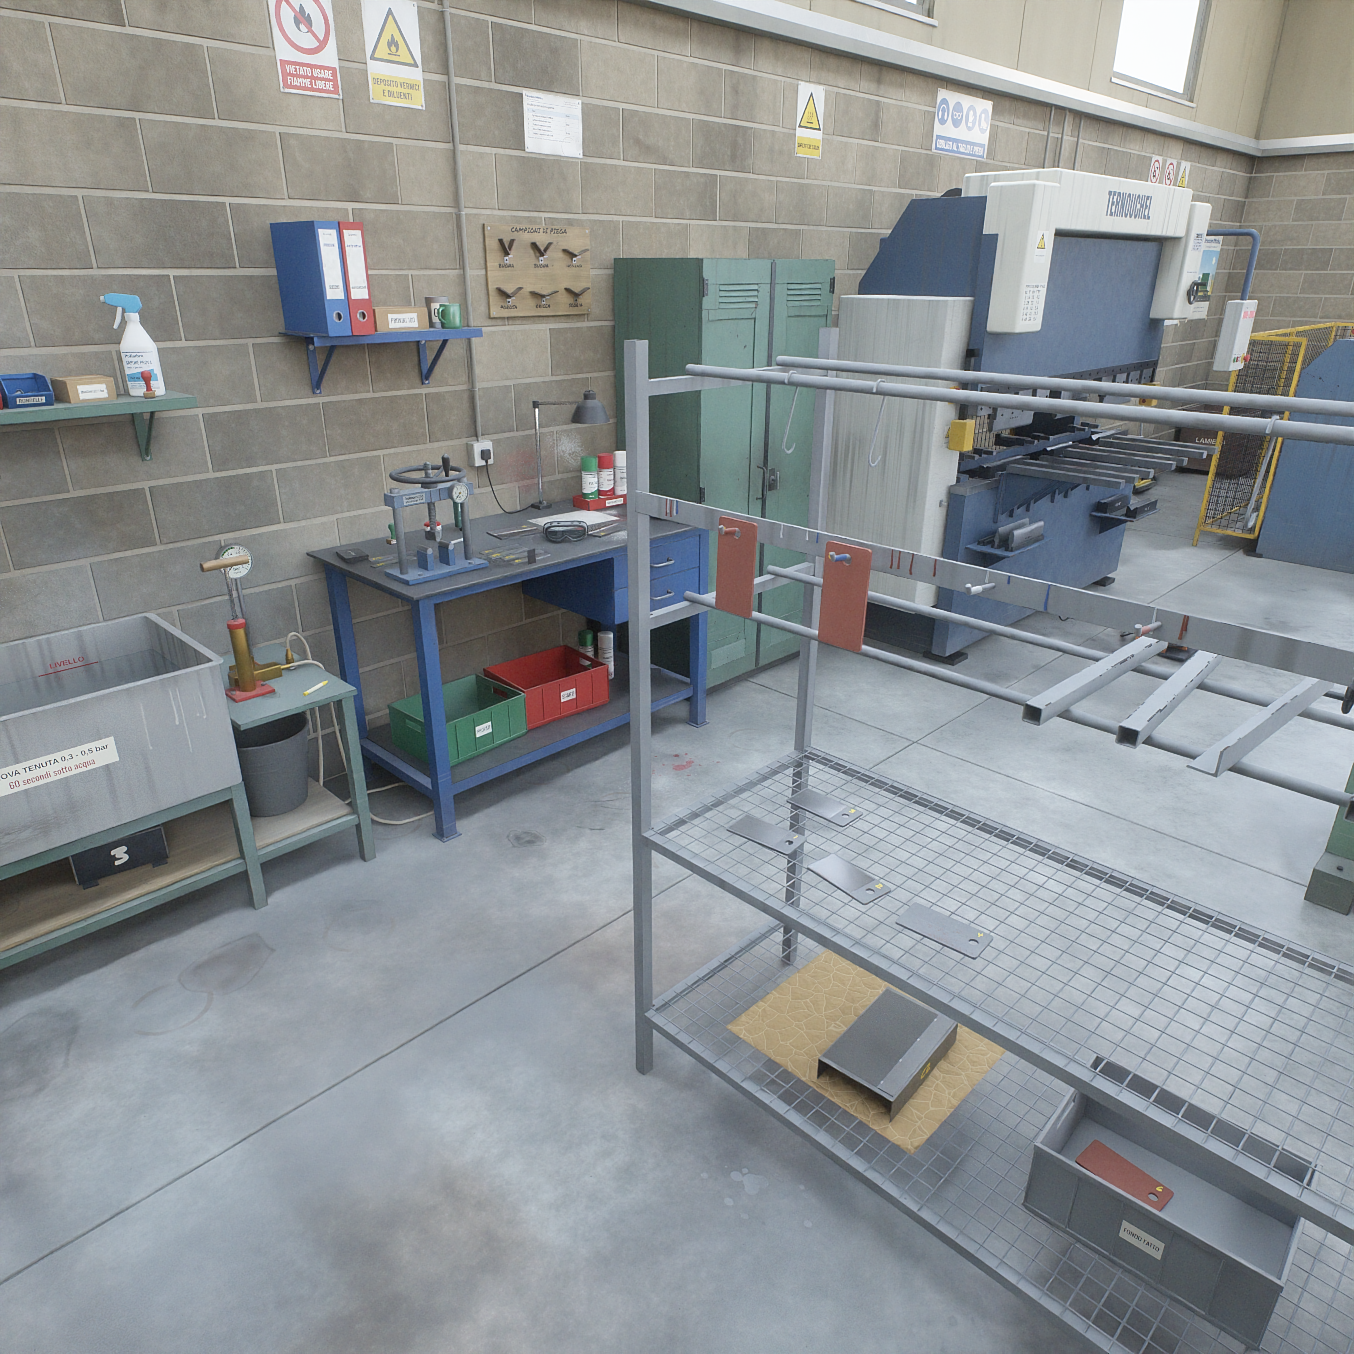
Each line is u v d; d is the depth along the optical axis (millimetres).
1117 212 4467
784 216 4603
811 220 4746
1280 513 6450
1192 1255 1591
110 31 2573
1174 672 1612
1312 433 1149
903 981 1662
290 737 3011
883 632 5062
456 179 3359
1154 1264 1646
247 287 2996
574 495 3993
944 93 5208
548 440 3988
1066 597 1253
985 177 4192
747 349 3922
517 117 3478
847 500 4674
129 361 2726
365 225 3200
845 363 1884
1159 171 7378
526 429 3894
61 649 2848
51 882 2757
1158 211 4783
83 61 2550
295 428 3228
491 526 3696
